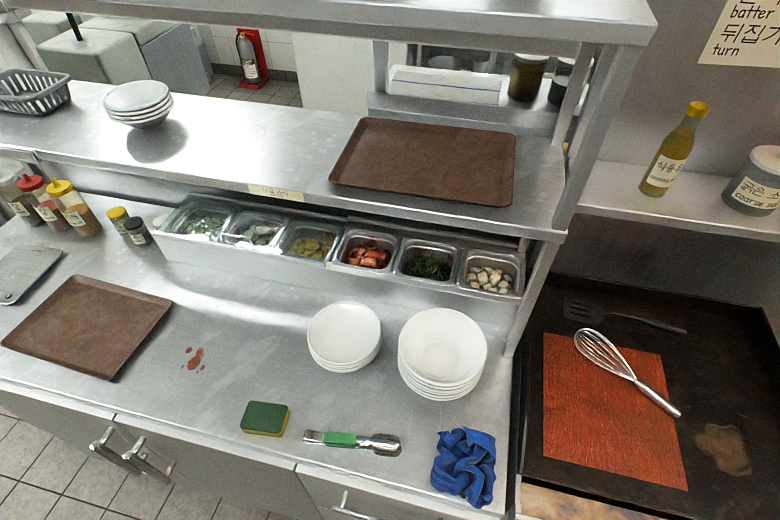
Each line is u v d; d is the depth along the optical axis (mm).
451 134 948
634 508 971
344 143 935
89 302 1195
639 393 1004
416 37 625
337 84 3247
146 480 1661
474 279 1171
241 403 994
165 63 1444
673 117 837
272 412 947
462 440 923
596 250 1130
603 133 596
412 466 898
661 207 827
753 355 1074
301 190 821
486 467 861
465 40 611
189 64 1557
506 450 919
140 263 1300
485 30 532
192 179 869
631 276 1167
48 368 1059
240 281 1249
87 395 1010
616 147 910
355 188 825
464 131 942
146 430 1002
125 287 1213
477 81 1110
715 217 807
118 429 1076
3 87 1053
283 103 3755
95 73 1239
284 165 879
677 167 789
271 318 1158
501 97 1056
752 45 720
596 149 615
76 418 1105
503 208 782
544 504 887
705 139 853
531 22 513
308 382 1030
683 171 908
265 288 1231
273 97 3833
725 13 698
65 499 1617
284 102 3768
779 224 792
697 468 892
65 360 1070
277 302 1196
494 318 1118
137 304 1189
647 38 496
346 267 1145
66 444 1756
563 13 507
